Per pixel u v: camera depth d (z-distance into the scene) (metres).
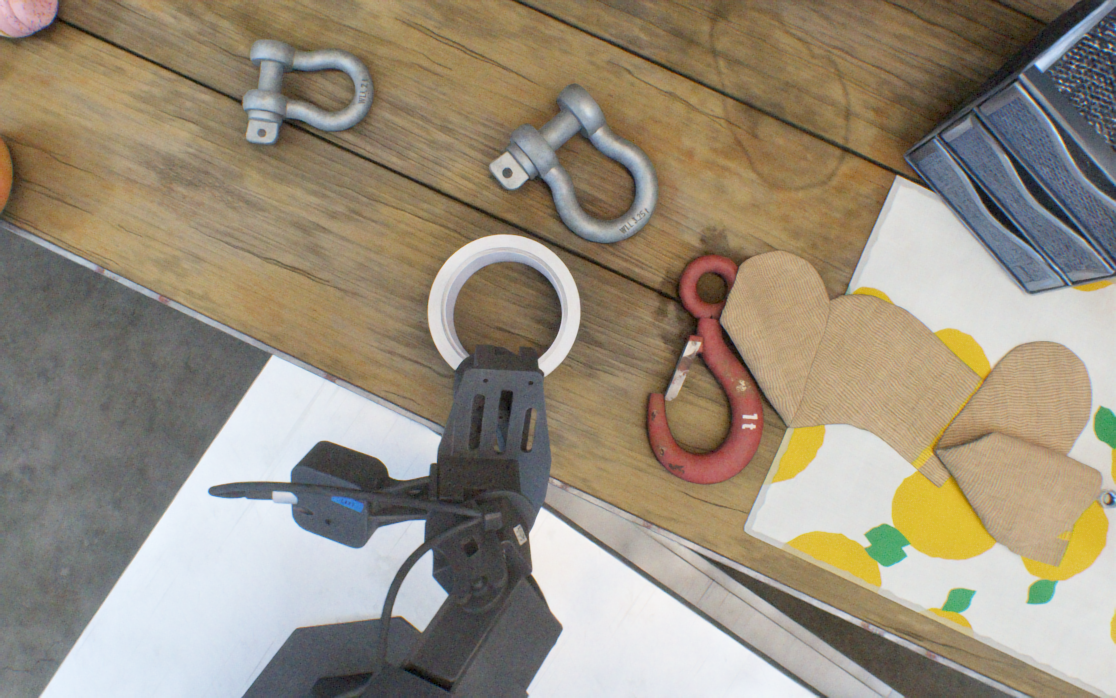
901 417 0.645
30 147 0.659
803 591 0.643
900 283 0.653
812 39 0.664
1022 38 0.664
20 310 1.555
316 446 0.505
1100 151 0.484
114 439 1.543
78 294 1.557
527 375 0.500
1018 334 0.651
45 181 0.657
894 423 0.645
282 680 0.721
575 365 0.651
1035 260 0.604
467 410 0.509
